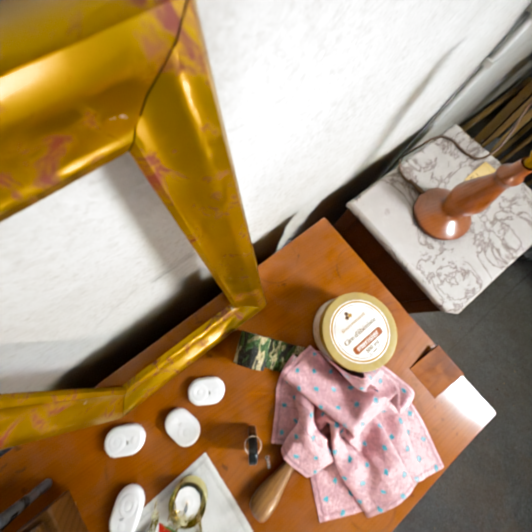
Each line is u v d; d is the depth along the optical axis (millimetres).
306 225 749
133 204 192
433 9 241
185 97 106
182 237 291
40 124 85
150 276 322
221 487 371
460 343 1227
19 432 226
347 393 389
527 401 1172
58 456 374
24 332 239
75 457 374
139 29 81
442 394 417
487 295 1295
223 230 202
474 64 492
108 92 91
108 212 181
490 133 1026
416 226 540
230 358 419
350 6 171
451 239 524
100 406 319
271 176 312
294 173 352
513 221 552
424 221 527
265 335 431
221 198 166
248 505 368
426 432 400
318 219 800
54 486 365
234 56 145
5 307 194
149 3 79
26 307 210
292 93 206
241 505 367
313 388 391
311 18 158
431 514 1045
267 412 400
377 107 349
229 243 221
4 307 193
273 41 153
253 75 165
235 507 366
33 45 72
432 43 298
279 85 188
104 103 95
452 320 1255
